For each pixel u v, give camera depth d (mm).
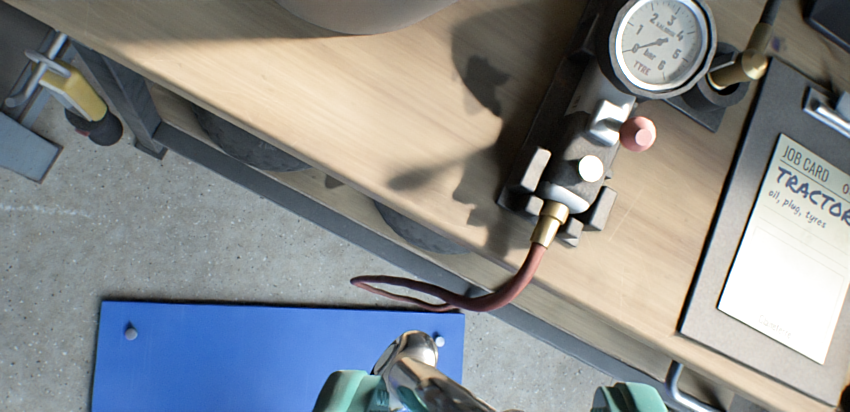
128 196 1137
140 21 418
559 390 1326
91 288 1111
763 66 471
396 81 460
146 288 1134
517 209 464
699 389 1181
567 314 1122
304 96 442
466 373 1276
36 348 1083
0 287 1076
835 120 547
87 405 1098
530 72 488
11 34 906
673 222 512
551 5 497
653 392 122
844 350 543
